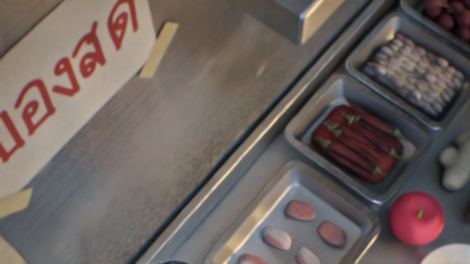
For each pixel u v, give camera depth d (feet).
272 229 3.331
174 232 3.177
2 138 1.781
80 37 1.785
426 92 3.525
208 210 3.373
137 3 1.899
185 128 2.727
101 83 2.013
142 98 2.286
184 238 3.337
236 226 3.268
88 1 1.714
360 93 3.495
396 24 3.663
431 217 3.152
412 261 3.323
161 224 3.174
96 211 2.534
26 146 1.896
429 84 3.548
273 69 3.107
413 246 3.347
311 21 1.070
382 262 3.323
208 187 3.244
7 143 1.813
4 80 1.640
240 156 3.294
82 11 1.720
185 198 3.251
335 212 3.392
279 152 3.517
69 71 1.842
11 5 1.499
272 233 3.326
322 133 3.453
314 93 3.603
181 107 2.576
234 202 3.432
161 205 3.029
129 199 2.710
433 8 3.664
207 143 3.018
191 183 3.164
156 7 2.001
